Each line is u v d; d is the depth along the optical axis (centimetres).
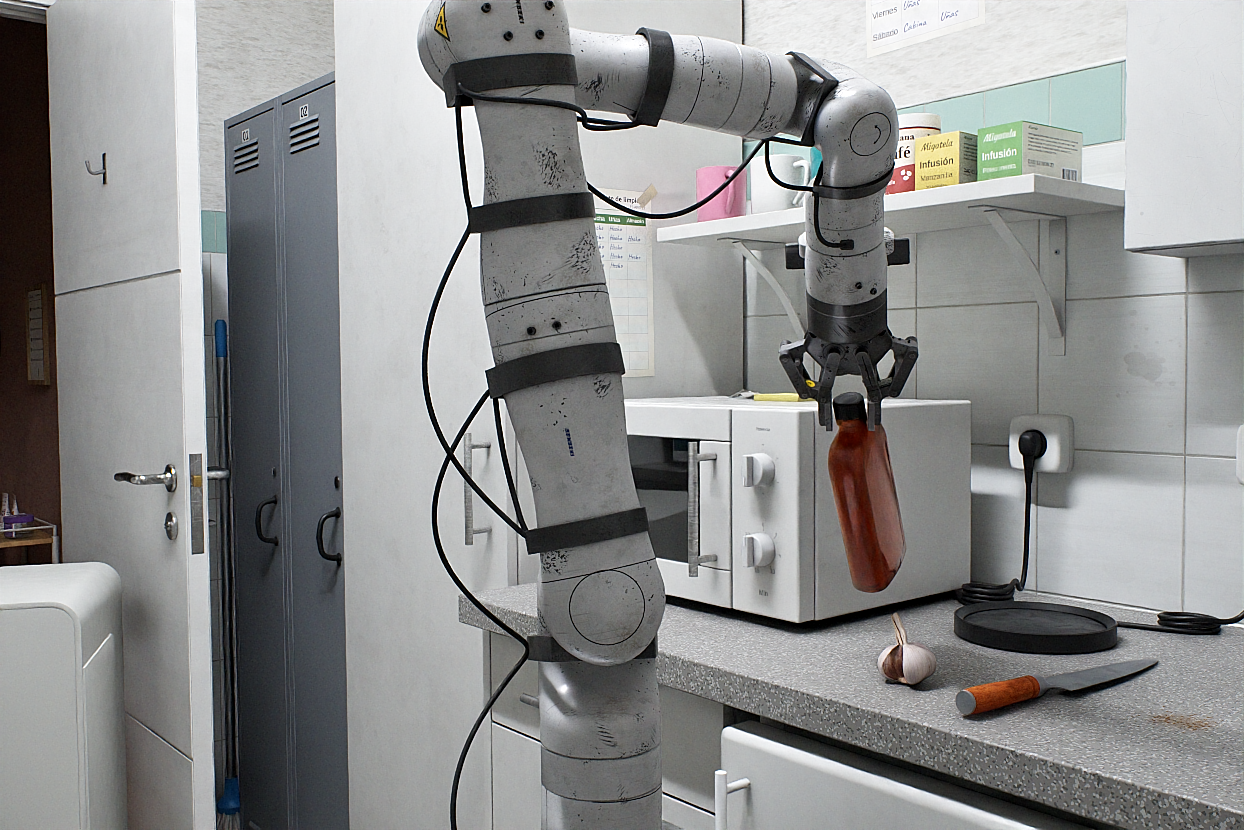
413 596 193.0
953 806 101.0
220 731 288.0
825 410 116.0
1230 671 119.1
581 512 80.8
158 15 200.7
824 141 94.5
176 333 199.3
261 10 289.5
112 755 199.8
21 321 402.3
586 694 86.1
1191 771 90.1
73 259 247.2
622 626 81.2
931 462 152.0
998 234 163.6
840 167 95.6
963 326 168.6
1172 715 104.4
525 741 158.3
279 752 251.0
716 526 146.2
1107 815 89.7
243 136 254.4
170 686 208.1
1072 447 155.6
